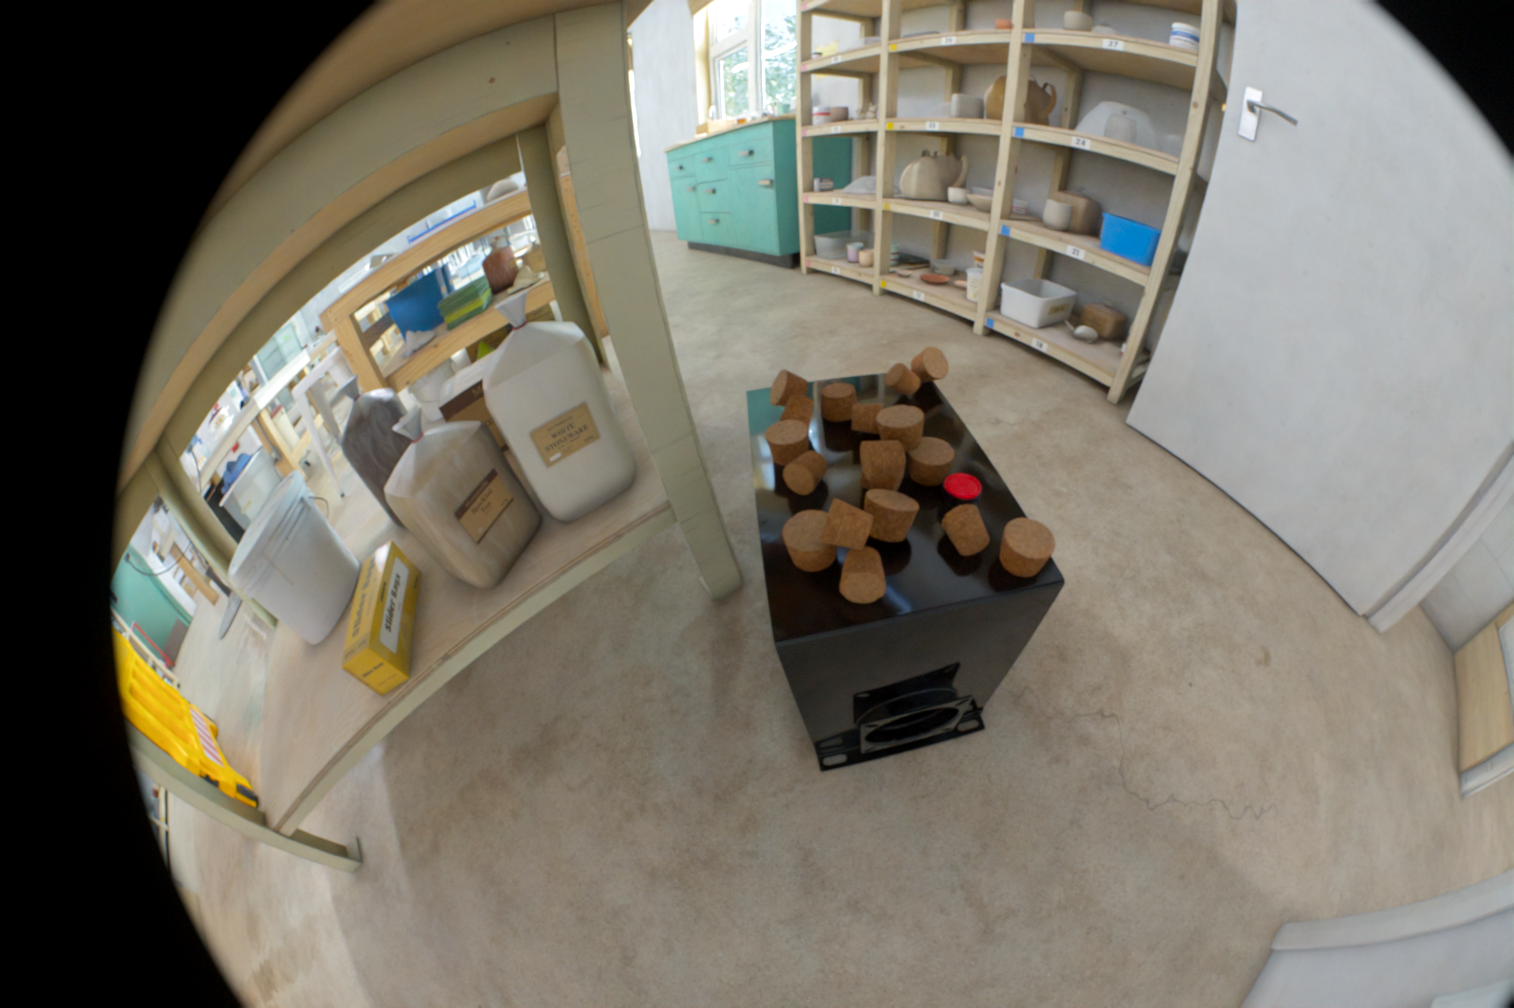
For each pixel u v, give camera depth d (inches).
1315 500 29.89
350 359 26.40
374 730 12.61
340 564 15.49
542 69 4.16
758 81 66.67
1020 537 13.75
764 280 74.80
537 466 16.88
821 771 22.73
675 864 19.02
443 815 17.56
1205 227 24.43
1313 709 23.84
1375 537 24.89
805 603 13.45
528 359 13.78
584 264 49.02
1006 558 14.07
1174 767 22.47
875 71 45.58
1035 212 51.59
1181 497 38.03
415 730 20.61
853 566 12.80
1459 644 23.98
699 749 23.14
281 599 9.94
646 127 103.01
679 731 23.68
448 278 50.71
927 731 22.20
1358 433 22.74
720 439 40.35
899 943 17.25
